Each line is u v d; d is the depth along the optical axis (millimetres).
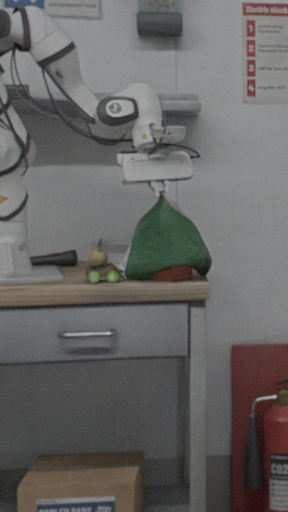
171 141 2237
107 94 2625
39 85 2598
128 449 2648
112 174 2634
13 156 2154
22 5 2585
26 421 2600
